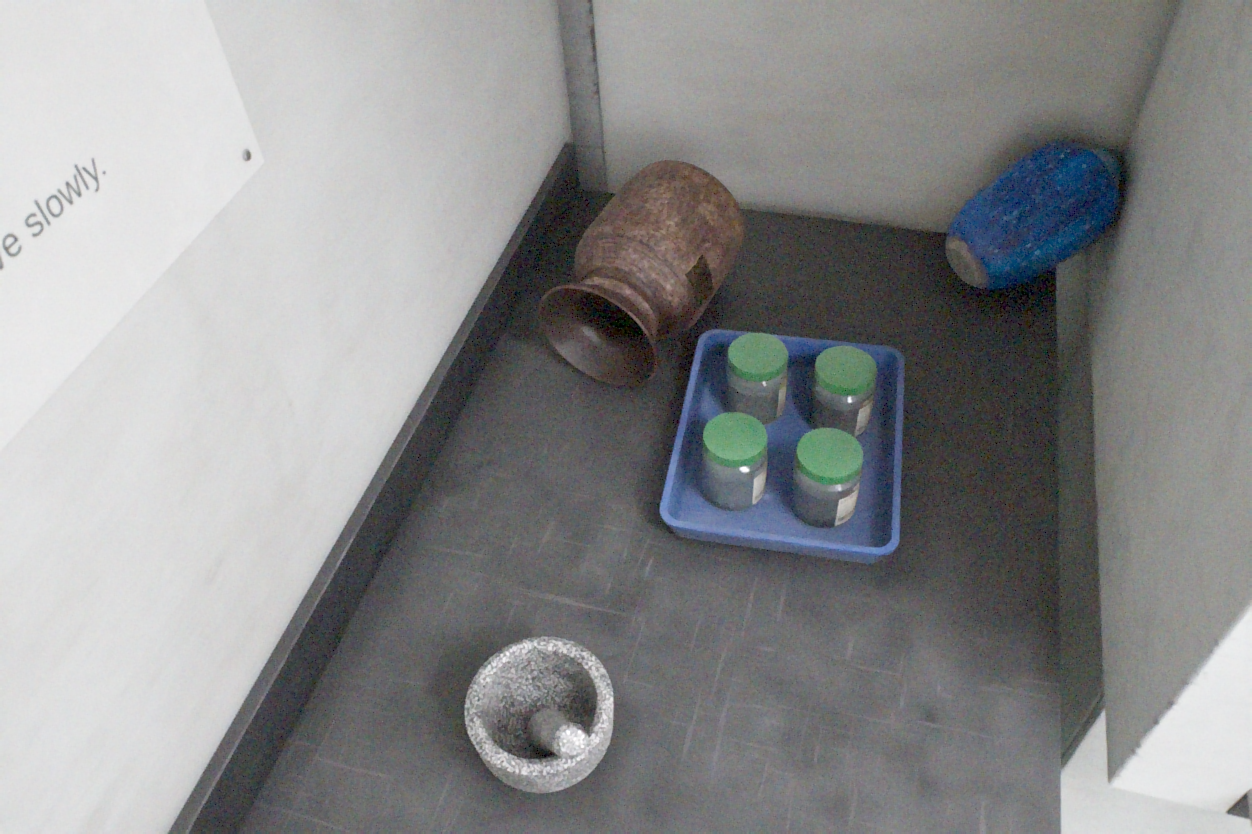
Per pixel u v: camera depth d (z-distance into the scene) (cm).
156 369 70.1
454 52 106.9
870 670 95.6
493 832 87.2
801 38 129.8
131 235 65.4
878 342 126.2
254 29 74.1
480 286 125.0
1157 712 81.2
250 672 88.6
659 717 93.6
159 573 74.2
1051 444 113.3
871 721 92.1
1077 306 148.1
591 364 124.2
